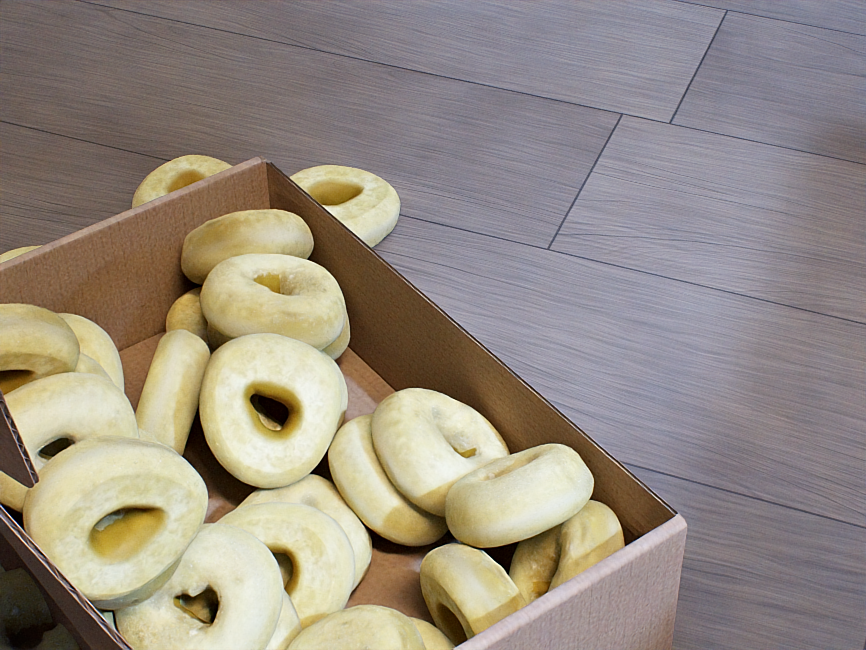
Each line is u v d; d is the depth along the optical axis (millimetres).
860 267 1167
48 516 740
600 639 861
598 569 829
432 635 885
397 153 1273
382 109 1318
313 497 962
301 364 956
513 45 1387
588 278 1160
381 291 1032
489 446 960
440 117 1309
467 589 849
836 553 971
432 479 920
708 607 942
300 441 953
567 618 828
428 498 923
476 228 1203
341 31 1405
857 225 1202
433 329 996
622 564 834
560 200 1227
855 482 1013
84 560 759
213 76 1355
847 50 1377
